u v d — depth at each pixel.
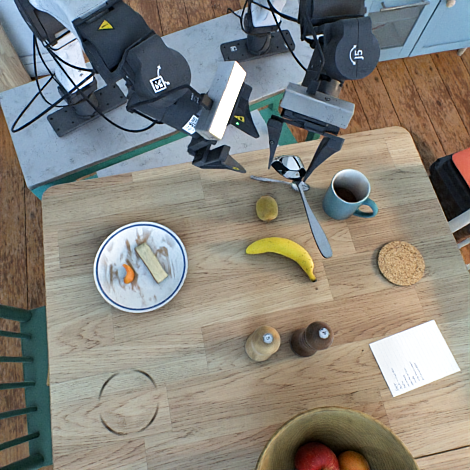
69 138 1.007
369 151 0.967
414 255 0.868
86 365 0.795
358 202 0.814
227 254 0.876
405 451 0.643
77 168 0.978
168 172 0.948
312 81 0.492
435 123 1.883
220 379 0.786
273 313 0.831
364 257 0.873
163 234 0.878
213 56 1.099
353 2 0.529
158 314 0.831
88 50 0.489
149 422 0.758
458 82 1.967
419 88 1.955
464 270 0.862
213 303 0.838
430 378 0.784
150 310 0.813
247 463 0.735
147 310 0.814
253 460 0.736
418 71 1.991
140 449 0.743
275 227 0.898
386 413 0.764
